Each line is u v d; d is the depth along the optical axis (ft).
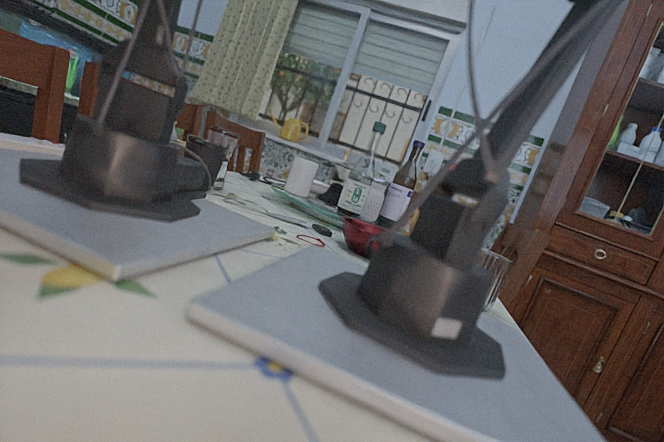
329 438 0.698
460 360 1.077
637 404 5.581
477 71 7.071
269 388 0.779
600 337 5.646
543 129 6.843
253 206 2.765
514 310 5.950
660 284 5.381
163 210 1.480
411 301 1.150
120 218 1.296
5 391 0.543
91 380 0.625
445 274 1.121
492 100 7.037
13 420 0.504
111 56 1.452
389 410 0.820
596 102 5.448
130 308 0.879
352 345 0.992
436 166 7.274
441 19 7.343
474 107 1.094
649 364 5.509
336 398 0.830
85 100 2.707
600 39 5.984
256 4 7.558
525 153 6.922
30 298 0.776
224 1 8.324
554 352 5.843
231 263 1.430
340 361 0.886
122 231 1.185
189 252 1.264
